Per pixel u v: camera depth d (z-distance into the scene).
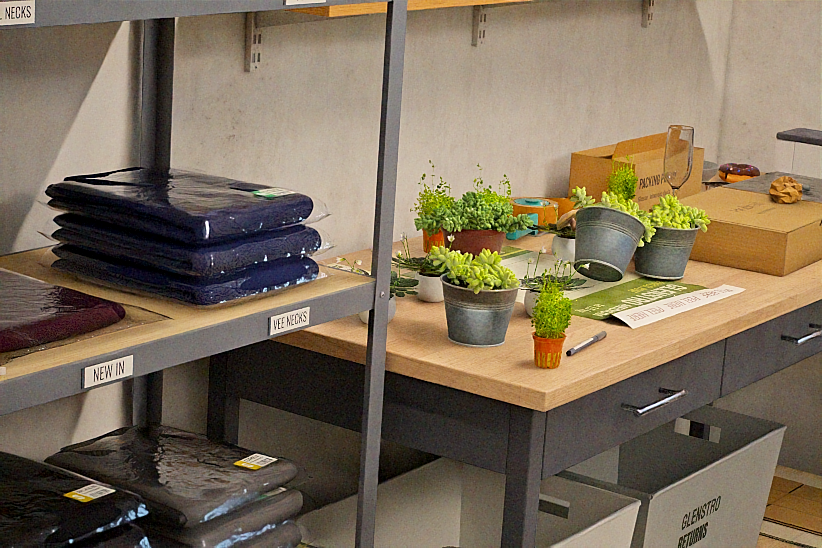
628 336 3.162
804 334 3.715
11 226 2.925
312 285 2.825
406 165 3.756
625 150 4.130
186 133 3.211
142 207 2.654
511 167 4.077
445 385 2.933
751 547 4.157
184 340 2.531
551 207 3.888
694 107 4.724
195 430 3.377
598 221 3.421
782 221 3.731
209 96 3.242
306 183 3.505
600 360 3.012
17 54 2.869
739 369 3.495
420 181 3.668
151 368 2.487
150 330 2.536
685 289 3.502
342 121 3.559
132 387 3.220
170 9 2.390
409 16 3.671
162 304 2.668
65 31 2.941
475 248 3.448
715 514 3.934
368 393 2.946
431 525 3.754
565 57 4.174
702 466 4.235
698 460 4.239
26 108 2.904
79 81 2.985
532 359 2.993
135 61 3.079
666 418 3.284
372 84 3.614
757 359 3.553
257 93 3.343
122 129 3.084
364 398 2.952
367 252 3.631
